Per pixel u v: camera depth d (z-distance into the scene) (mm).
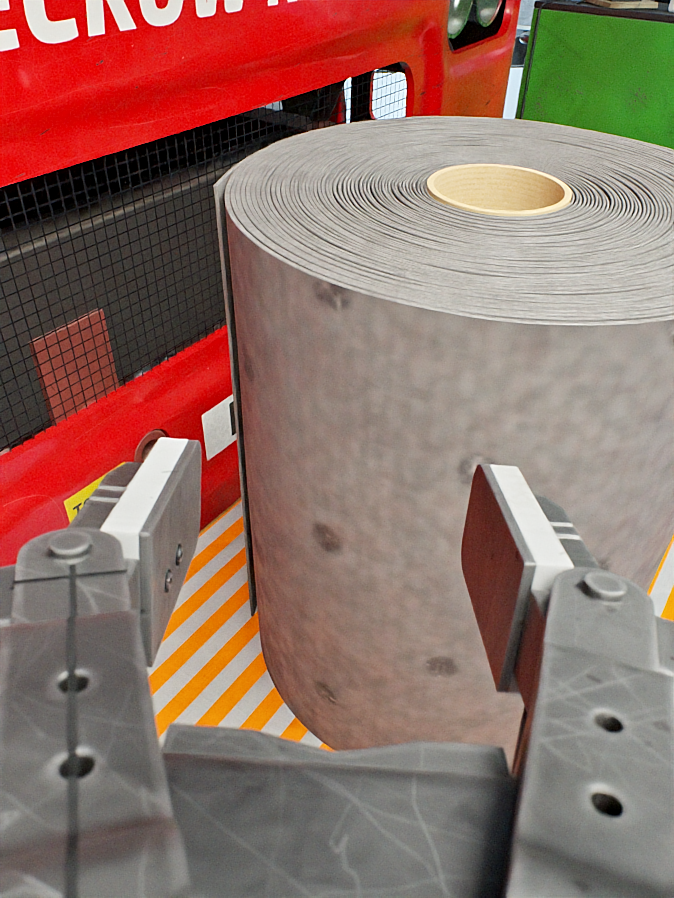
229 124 1446
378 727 509
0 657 62
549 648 69
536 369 307
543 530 105
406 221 374
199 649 633
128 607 78
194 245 1134
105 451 951
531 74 1994
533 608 96
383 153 463
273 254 339
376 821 57
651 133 1900
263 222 369
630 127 1921
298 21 941
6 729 54
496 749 66
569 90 1960
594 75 1907
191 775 59
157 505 102
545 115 2029
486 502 120
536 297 310
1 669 60
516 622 100
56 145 740
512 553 102
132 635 66
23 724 55
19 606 76
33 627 66
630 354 306
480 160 456
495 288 315
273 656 575
